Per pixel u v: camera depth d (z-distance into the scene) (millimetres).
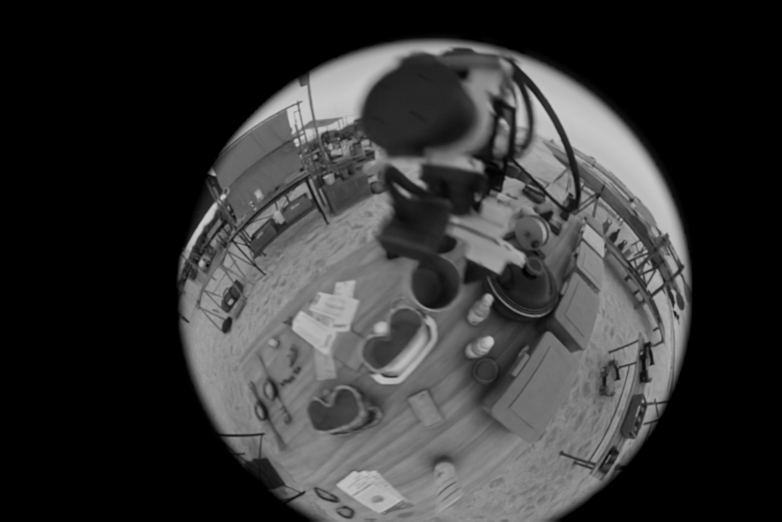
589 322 280
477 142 75
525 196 723
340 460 198
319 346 332
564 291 321
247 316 1058
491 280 337
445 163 114
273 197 897
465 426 266
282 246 1573
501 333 367
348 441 231
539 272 296
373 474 191
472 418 275
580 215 2205
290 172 1194
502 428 258
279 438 179
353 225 1668
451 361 336
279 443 161
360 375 313
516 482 513
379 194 2022
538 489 412
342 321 369
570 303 303
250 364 270
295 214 1368
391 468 207
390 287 421
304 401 261
